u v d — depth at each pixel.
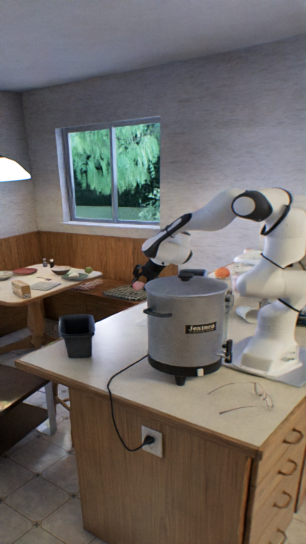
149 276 1.900
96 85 3.501
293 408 1.296
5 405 2.166
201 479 1.326
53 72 3.138
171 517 1.484
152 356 1.474
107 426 1.523
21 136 4.131
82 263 4.294
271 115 2.784
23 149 4.181
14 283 2.984
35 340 3.502
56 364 1.660
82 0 1.692
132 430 1.446
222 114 2.973
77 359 1.689
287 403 1.323
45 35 2.140
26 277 3.459
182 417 1.289
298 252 1.376
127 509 1.630
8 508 2.036
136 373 1.555
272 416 1.266
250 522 1.315
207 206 1.529
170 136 3.266
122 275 4.024
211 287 1.332
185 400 1.373
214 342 1.385
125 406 1.398
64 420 2.669
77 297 3.901
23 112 4.084
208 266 3.457
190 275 1.369
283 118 2.748
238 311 1.981
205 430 1.225
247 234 3.168
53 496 2.089
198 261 3.496
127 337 1.857
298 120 2.699
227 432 1.210
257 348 1.508
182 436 1.310
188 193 3.339
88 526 1.857
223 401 1.355
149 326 1.445
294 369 1.499
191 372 1.408
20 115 4.069
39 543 1.839
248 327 1.879
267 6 2.000
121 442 1.506
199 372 1.402
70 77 3.397
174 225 1.612
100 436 1.570
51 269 3.468
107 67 3.084
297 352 1.527
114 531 1.742
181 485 1.393
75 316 1.814
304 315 1.817
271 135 2.828
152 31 2.201
